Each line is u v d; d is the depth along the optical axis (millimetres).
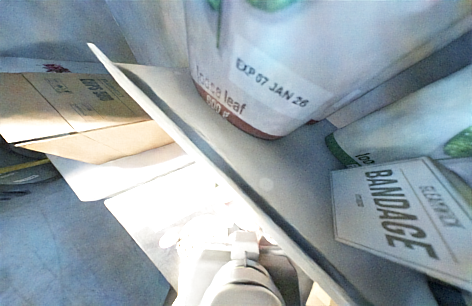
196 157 75
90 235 789
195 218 402
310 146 131
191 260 336
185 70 118
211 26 51
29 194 784
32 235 709
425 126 78
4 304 581
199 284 96
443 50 105
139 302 725
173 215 383
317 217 84
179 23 288
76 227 785
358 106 167
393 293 75
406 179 67
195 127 86
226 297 65
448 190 53
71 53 537
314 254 69
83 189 339
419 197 59
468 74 66
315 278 67
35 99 252
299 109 64
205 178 487
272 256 121
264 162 93
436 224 51
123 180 384
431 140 79
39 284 639
